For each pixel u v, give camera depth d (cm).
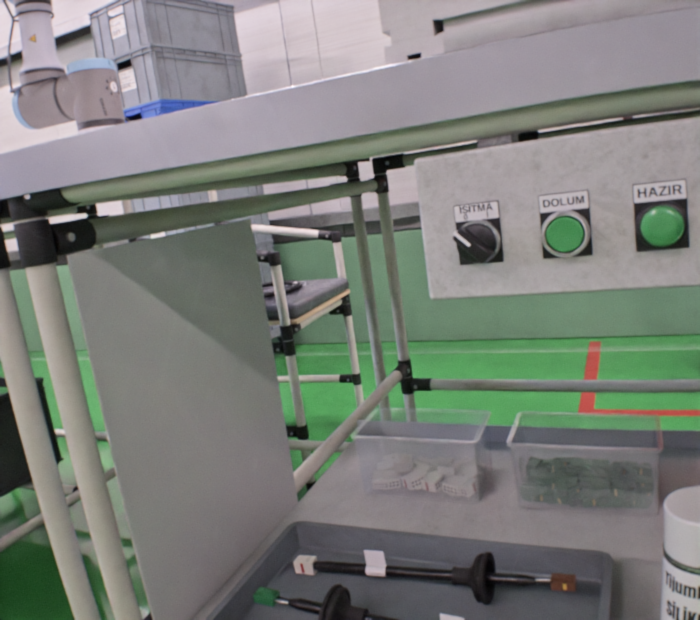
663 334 283.9
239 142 45.9
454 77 39.0
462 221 41.8
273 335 331.3
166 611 70.4
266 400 91.9
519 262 41.1
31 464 65.5
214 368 80.9
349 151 44.0
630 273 38.6
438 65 39.2
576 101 37.4
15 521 191.4
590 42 35.6
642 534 78.0
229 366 83.9
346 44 322.8
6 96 423.3
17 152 54.9
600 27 35.2
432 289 43.8
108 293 65.3
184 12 285.2
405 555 79.9
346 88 41.8
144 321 69.9
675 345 268.8
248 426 87.3
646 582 68.9
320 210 350.0
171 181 50.7
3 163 55.9
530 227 40.3
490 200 40.9
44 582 155.8
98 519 63.7
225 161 47.8
